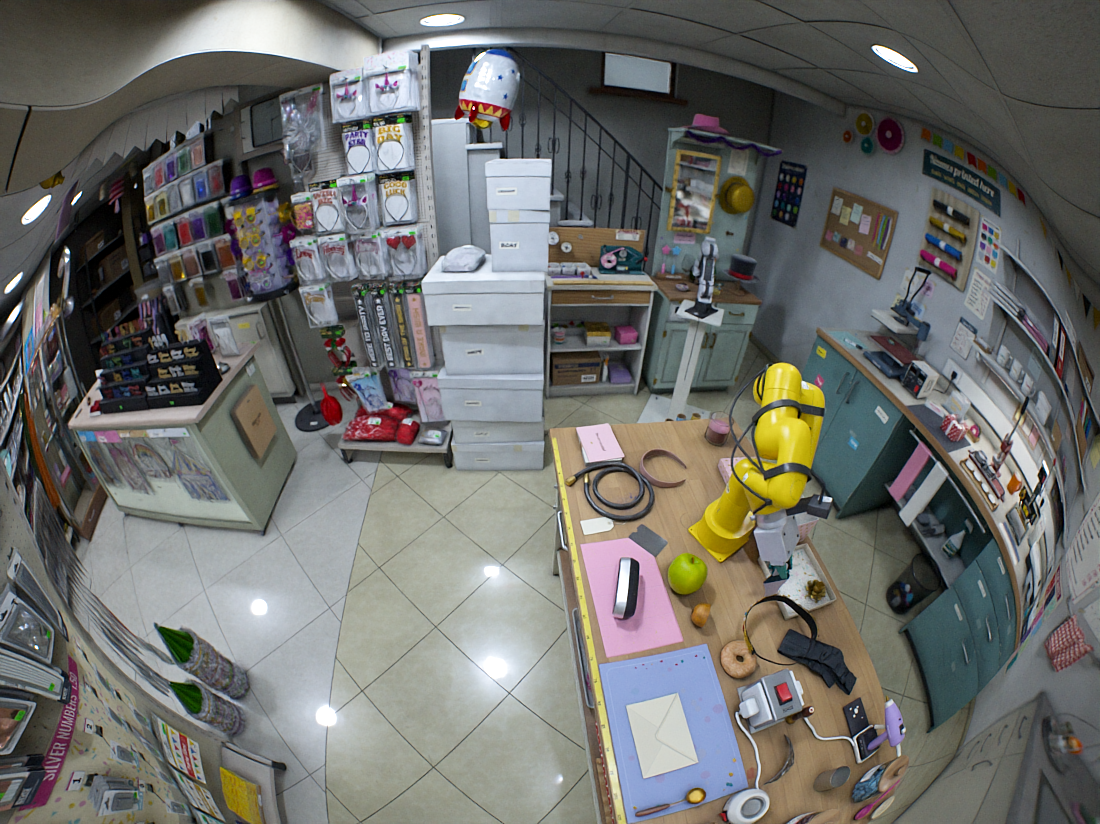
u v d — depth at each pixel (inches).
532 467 93.43
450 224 96.91
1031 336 30.14
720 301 100.00
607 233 101.98
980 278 48.55
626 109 111.57
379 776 39.71
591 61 100.41
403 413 94.92
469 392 78.86
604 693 26.45
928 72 19.20
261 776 28.91
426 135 61.35
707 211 95.91
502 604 66.78
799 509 25.41
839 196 91.61
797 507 25.51
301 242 65.47
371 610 63.51
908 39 13.36
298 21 27.93
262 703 44.55
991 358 44.83
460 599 67.08
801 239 114.14
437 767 42.71
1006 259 37.44
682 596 33.47
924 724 31.92
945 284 60.75
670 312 101.80
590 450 47.92
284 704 45.81
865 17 17.62
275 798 26.69
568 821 36.52
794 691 21.94
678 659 28.50
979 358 47.97
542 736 48.18
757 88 105.68
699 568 31.94
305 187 65.03
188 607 54.71
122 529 63.47
